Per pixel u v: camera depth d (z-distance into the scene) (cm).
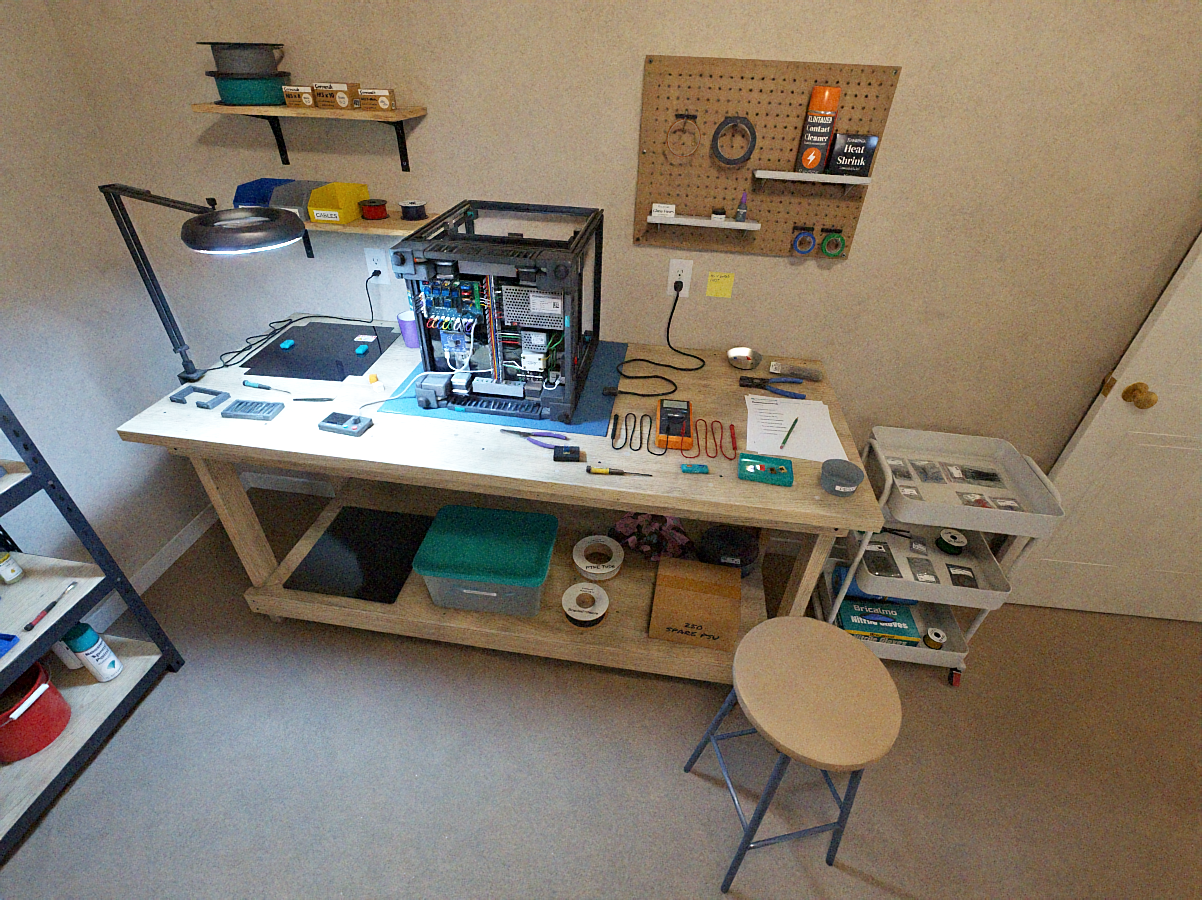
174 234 185.3
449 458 128.9
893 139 141.1
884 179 146.5
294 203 165.4
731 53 135.8
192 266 191.3
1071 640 197.9
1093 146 135.7
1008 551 195.0
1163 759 164.2
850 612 184.6
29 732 142.2
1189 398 155.4
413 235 131.9
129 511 193.8
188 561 214.5
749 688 110.6
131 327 187.0
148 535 202.4
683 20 133.4
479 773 155.8
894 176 145.8
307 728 164.2
